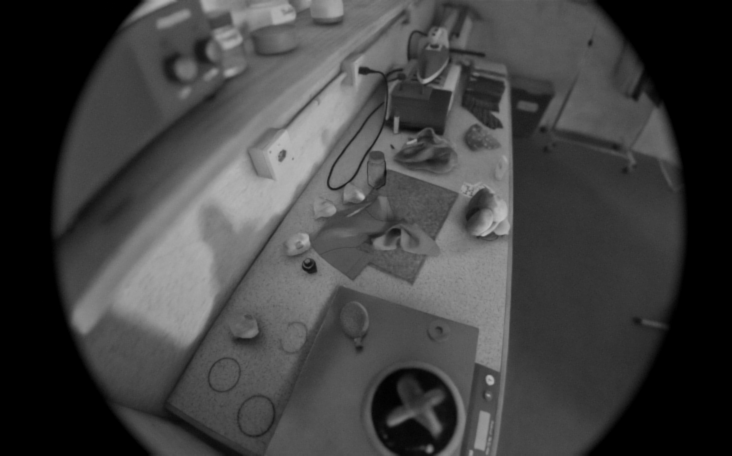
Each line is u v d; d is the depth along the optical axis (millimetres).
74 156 165
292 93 320
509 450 1068
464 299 618
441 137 939
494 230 707
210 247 537
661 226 1839
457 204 805
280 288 643
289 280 656
